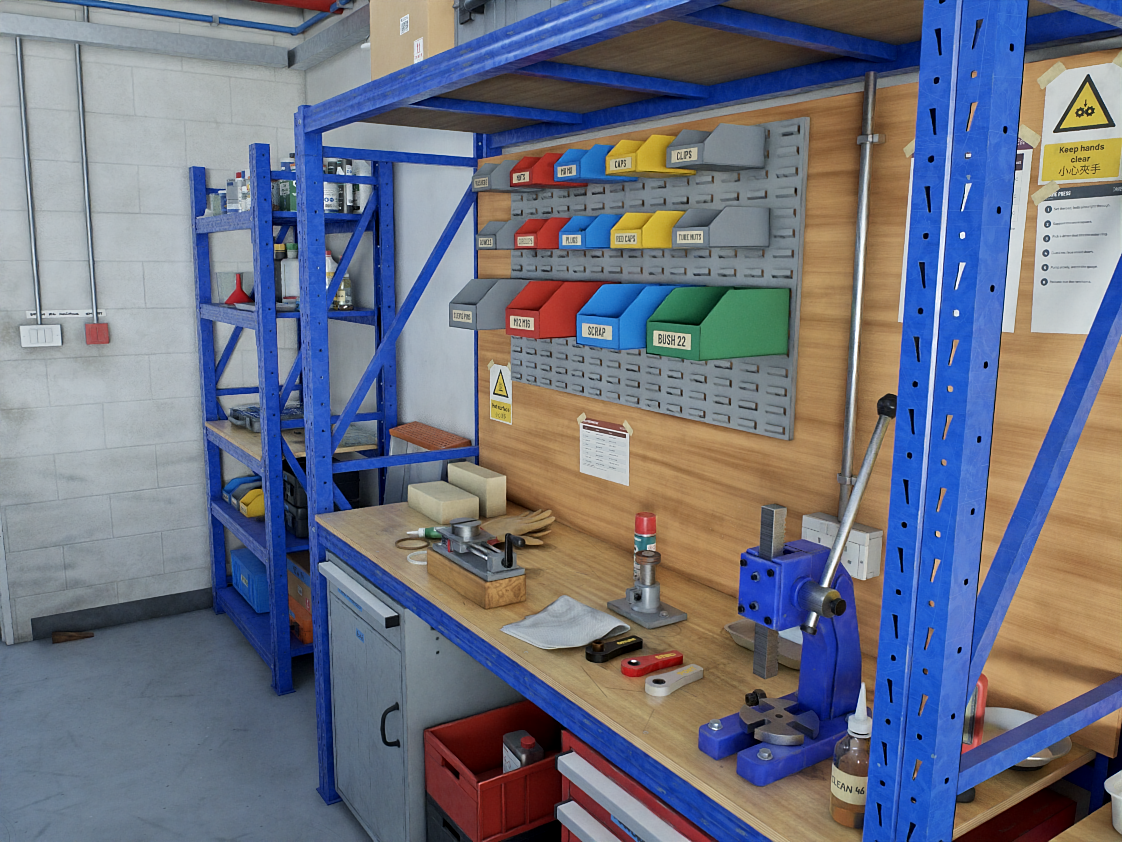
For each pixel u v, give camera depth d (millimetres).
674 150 1747
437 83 1762
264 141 4110
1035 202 1354
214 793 2788
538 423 2580
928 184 909
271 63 4010
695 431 2033
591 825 1529
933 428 929
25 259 3663
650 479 2181
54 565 3889
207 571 4254
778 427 1802
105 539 3987
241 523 3765
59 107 3648
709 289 1824
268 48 3987
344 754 2626
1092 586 1333
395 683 2248
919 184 917
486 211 2720
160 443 4056
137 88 3794
